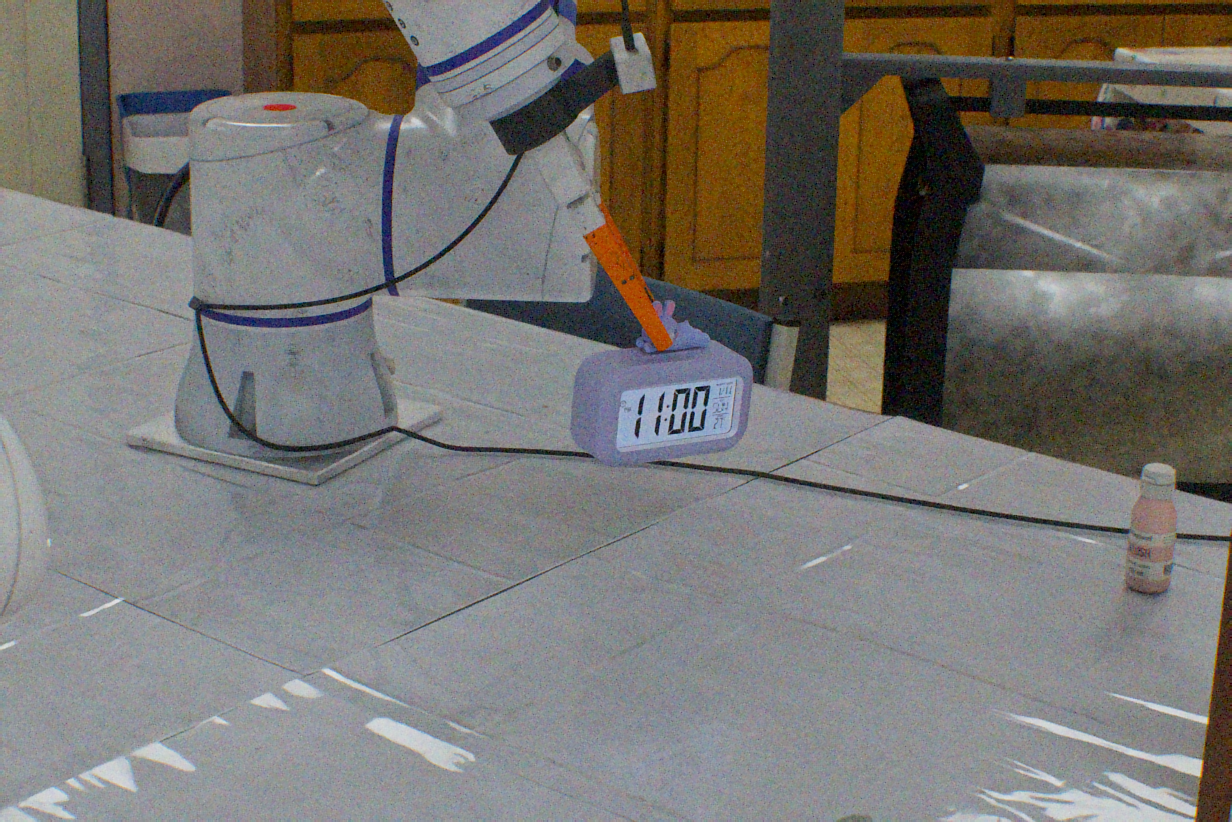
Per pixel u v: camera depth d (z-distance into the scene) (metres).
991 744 1.528
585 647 1.664
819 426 2.131
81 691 1.575
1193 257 2.989
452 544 1.845
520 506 1.926
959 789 1.467
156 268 2.603
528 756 1.501
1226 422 3.053
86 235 2.738
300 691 1.579
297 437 1.989
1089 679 1.625
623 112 4.684
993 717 1.566
